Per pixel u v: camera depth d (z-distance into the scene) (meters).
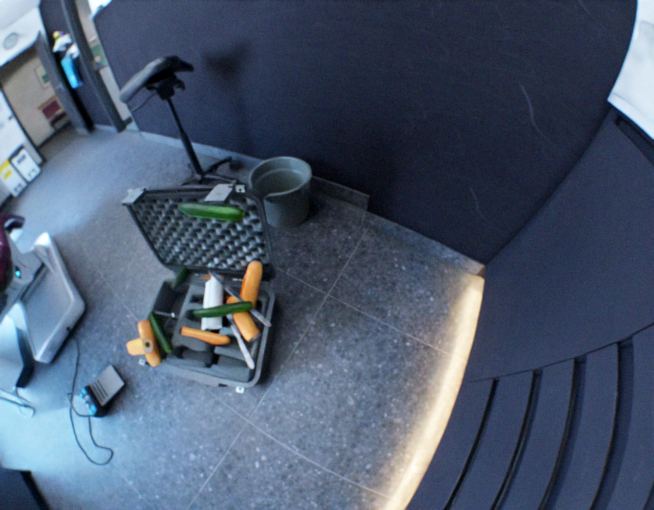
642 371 0.109
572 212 0.411
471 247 0.911
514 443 0.298
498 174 0.619
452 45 0.410
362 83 0.725
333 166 1.132
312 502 0.544
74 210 1.373
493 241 0.819
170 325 0.778
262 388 0.769
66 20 0.728
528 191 0.588
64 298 0.847
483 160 0.617
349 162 1.062
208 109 1.206
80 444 0.534
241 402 0.738
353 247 1.107
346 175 1.136
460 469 0.392
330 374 0.799
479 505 0.255
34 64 1.630
